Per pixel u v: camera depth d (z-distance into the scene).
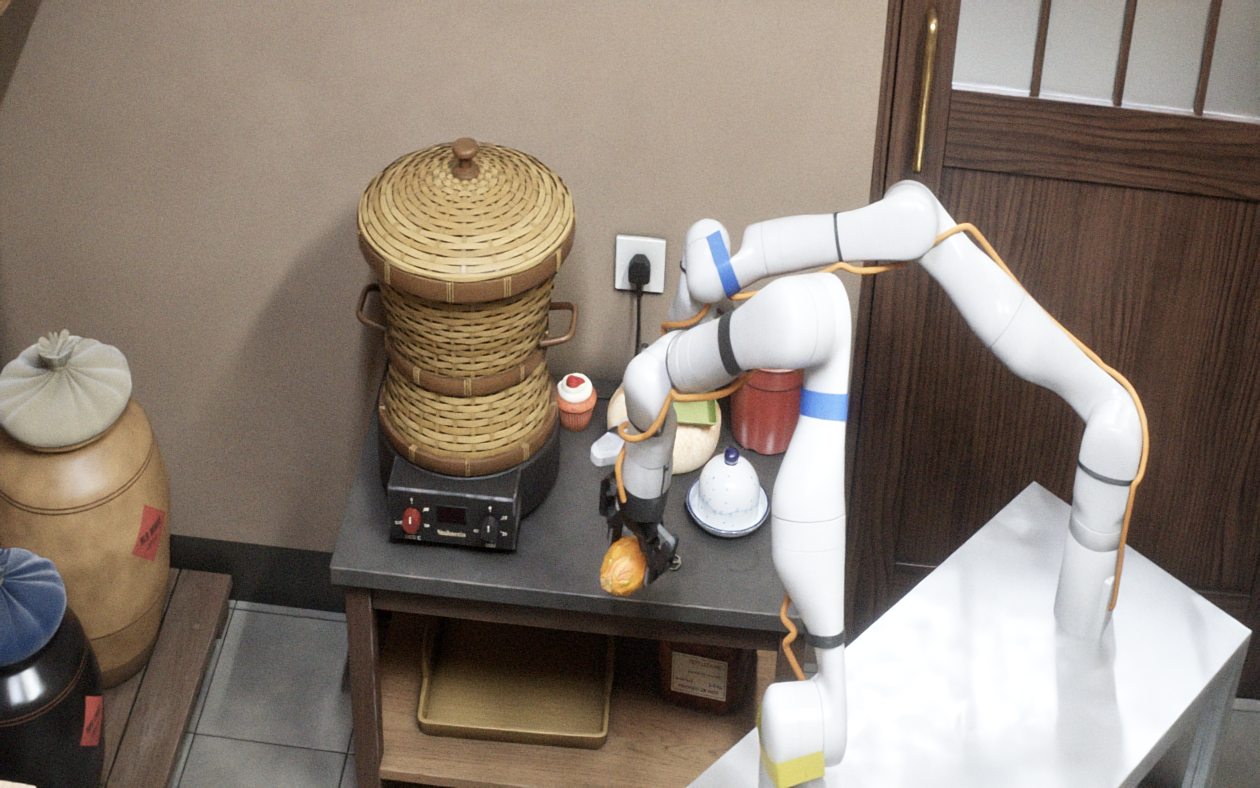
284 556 3.603
